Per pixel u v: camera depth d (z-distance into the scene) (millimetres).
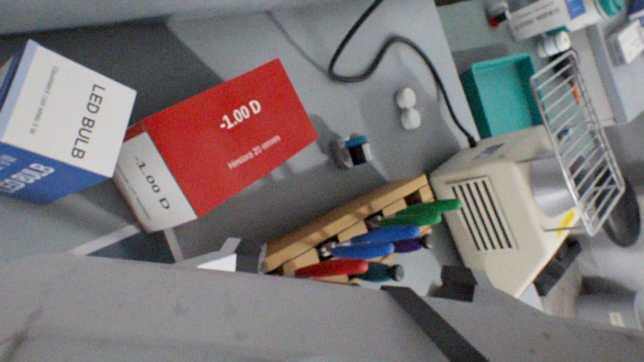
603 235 3046
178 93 514
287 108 490
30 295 136
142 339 123
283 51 622
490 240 721
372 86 727
